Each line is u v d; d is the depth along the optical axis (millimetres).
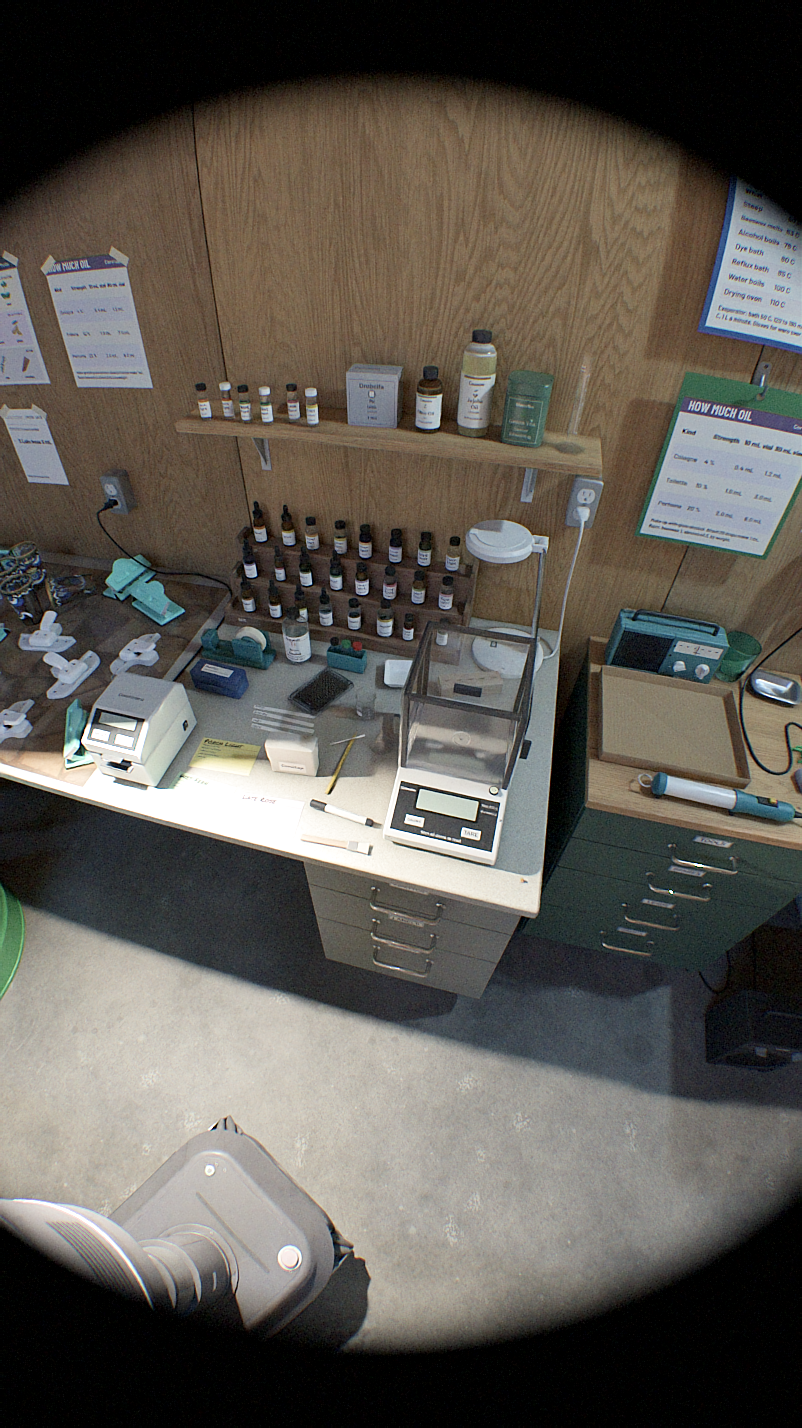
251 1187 1050
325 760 1112
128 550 1570
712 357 883
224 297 1016
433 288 926
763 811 990
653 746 1130
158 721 1027
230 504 1371
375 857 969
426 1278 1069
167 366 1146
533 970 1557
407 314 968
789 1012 1199
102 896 1694
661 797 1049
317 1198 1185
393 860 966
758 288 763
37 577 1483
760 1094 1304
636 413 988
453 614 1273
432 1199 1185
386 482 1226
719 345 865
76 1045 1397
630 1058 1390
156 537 1509
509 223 823
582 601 1314
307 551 1349
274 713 1197
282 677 1273
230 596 1481
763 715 1193
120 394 1219
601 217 780
